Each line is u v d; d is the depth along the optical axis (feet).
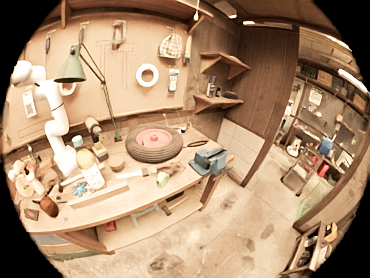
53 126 1.007
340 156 3.805
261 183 5.180
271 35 2.274
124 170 1.807
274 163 6.724
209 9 2.065
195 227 3.276
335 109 4.126
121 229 2.340
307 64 5.249
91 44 1.215
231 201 4.287
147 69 2.093
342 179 1.229
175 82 2.635
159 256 2.239
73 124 1.695
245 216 3.634
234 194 4.607
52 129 1.004
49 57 0.728
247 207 3.999
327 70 3.713
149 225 2.675
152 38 1.858
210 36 2.676
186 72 2.808
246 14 2.126
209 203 4.186
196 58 2.860
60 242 0.597
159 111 3.066
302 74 5.566
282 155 7.695
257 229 3.065
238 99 4.112
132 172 1.748
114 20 1.183
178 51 2.112
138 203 1.353
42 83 0.625
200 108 3.573
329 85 3.767
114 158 1.786
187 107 3.585
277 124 3.224
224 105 4.526
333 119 4.490
